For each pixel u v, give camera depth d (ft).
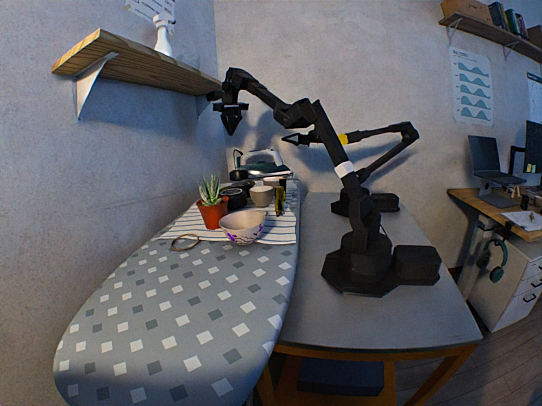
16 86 0.560
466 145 3.337
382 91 3.385
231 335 0.745
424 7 2.575
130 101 1.633
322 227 2.455
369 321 1.113
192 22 2.559
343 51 3.266
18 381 0.335
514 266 1.966
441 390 1.755
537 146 2.058
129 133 1.666
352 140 2.504
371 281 1.412
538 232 1.414
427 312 1.047
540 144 2.019
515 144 2.979
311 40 3.287
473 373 1.724
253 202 2.132
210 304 0.923
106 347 0.609
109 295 0.938
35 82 0.688
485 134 3.149
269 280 1.078
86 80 1.000
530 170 2.248
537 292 1.716
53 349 0.688
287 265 1.194
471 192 3.186
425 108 3.315
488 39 2.363
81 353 0.539
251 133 4.008
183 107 2.592
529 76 2.265
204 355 0.647
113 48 0.875
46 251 0.848
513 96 2.638
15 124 0.616
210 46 3.294
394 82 3.285
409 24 2.809
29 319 0.603
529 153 2.164
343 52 3.273
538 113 2.481
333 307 1.285
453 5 2.067
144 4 1.486
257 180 3.360
